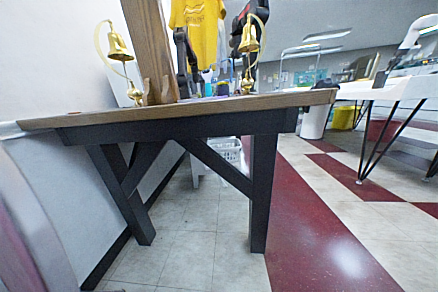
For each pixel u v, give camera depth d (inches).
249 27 21.10
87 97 27.47
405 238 29.99
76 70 25.69
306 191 46.48
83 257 25.40
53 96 22.13
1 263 8.63
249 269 27.51
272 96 12.81
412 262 26.02
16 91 18.29
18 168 5.94
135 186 25.39
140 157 22.31
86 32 27.87
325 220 35.84
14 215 5.29
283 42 170.40
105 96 31.50
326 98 12.37
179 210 44.09
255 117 15.90
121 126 18.47
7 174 5.61
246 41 21.67
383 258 27.04
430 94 31.57
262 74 280.07
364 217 35.55
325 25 134.40
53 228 5.96
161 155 55.61
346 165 58.74
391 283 23.64
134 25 16.75
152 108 14.68
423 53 209.45
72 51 25.17
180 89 29.44
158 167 52.91
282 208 40.82
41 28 21.07
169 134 18.15
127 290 26.29
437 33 197.01
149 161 22.45
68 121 16.62
